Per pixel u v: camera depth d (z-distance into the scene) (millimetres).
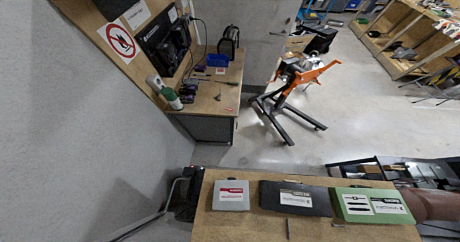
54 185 369
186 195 890
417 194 489
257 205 398
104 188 518
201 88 968
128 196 648
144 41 596
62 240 402
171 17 783
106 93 484
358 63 2700
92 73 432
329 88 2268
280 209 360
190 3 1055
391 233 368
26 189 319
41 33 315
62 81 361
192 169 891
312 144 1685
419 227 763
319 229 370
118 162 569
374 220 357
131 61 561
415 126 1874
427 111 2033
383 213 366
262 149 1633
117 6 406
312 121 1708
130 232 535
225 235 358
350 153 1630
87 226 471
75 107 397
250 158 1567
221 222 373
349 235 364
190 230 663
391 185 437
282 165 1531
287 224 370
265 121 1863
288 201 370
